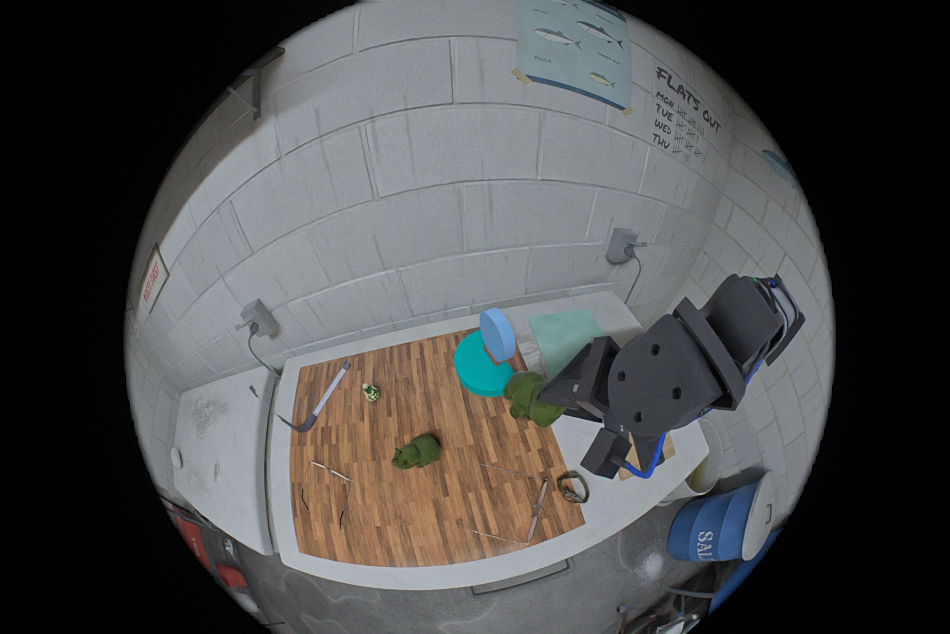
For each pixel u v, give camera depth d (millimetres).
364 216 444
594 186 506
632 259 770
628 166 443
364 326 714
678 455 364
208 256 267
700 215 604
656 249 746
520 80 248
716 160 328
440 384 529
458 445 439
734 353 85
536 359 567
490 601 616
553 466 402
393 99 243
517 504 358
